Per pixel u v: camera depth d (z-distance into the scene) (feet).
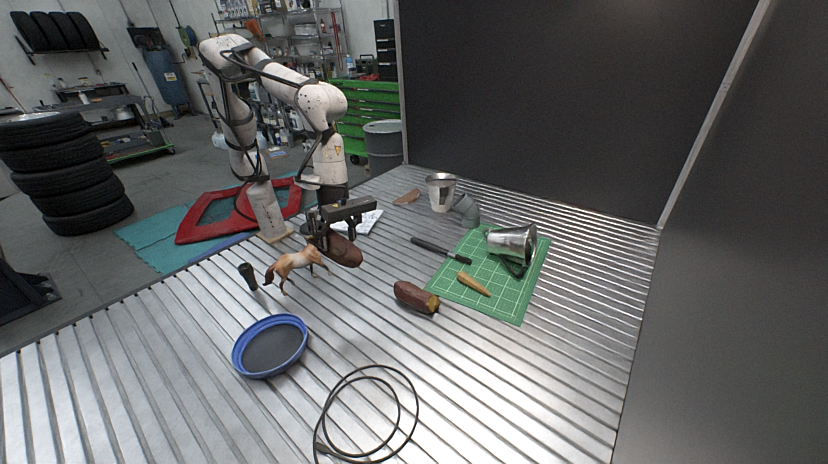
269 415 2.160
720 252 1.342
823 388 0.537
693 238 1.948
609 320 2.665
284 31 13.430
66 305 6.887
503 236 3.259
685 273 1.803
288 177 11.999
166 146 15.485
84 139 9.051
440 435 1.968
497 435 1.979
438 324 2.723
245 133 2.928
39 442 2.044
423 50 4.783
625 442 1.662
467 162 5.214
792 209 0.879
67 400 2.280
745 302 0.940
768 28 2.185
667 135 3.390
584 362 2.347
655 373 1.608
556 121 4.040
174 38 21.962
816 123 0.937
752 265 0.990
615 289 2.970
